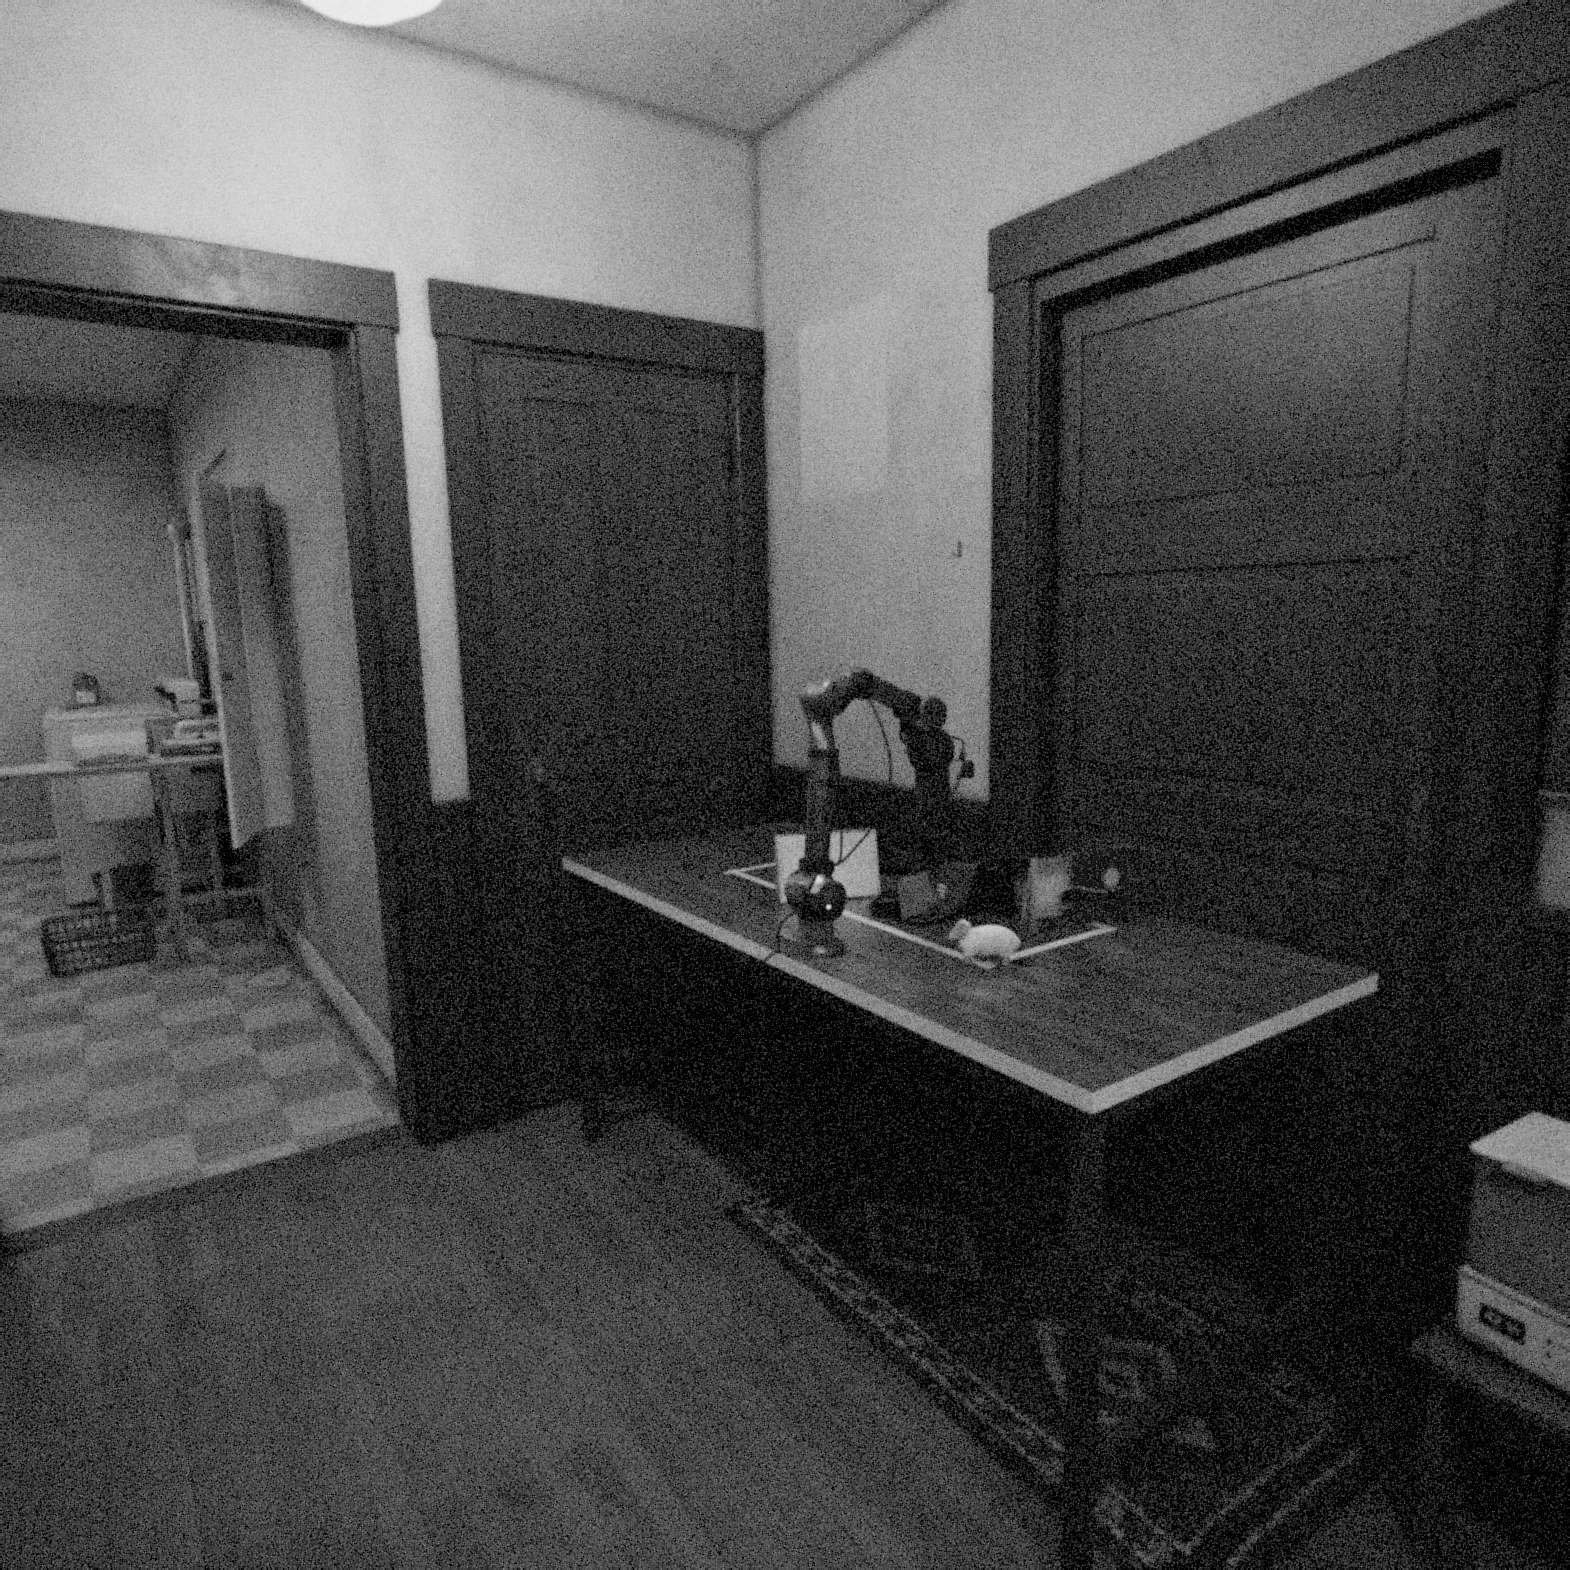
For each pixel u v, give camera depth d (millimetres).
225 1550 1555
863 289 2647
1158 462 2075
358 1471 1694
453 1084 2765
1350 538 1782
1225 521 1968
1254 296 1881
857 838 2203
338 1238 2340
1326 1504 1579
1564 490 1462
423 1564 1524
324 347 2558
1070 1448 1402
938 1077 2721
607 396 2798
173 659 6601
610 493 2836
